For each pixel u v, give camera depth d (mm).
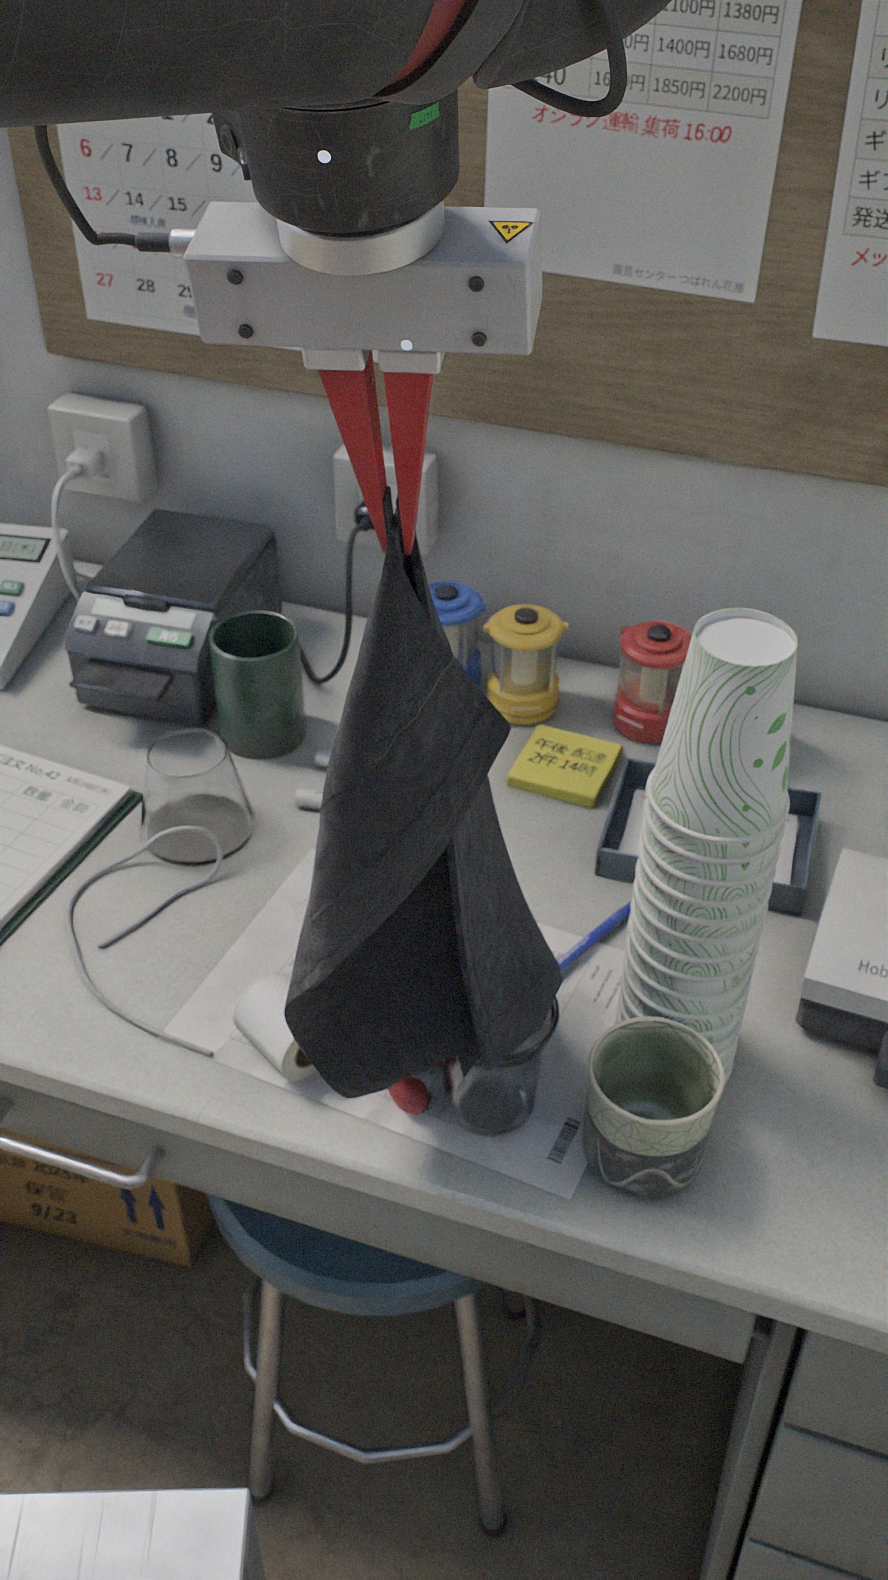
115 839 1133
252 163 537
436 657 726
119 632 1210
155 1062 961
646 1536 1424
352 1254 1156
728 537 1207
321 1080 949
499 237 570
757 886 827
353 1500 1450
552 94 454
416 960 838
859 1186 888
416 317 581
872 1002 936
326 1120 925
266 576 1320
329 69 329
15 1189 1641
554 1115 928
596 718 1256
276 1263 1153
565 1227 866
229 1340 1582
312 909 773
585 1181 890
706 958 851
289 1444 1493
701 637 760
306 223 537
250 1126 921
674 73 992
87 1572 695
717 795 777
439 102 517
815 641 1238
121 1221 1626
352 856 752
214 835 1091
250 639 1215
